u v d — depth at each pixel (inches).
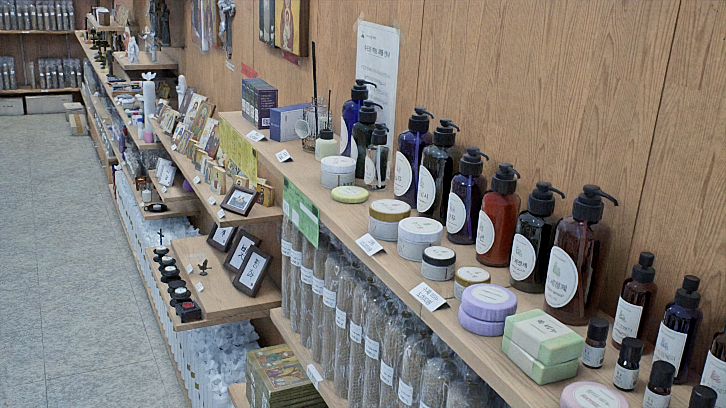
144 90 138.61
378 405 48.79
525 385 32.18
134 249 160.42
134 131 143.24
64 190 198.96
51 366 119.83
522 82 43.83
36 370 118.53
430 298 39.05
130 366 121.08
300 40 78.01
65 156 227.97
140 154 164.76
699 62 32.13
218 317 92.03
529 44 42.85
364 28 63.36
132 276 152.28
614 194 37.74
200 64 128.89
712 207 32.29
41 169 214.74
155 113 132.27
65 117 273.66
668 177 34.38
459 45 49.79
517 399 31.60
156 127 127.13
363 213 51.33
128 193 160.80
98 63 211.32
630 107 36.11
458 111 50.77
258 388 79.16
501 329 35.95
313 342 58.20
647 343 36.26
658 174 34.92
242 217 89.12
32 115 273.78
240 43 103.43
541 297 40.43
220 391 92.02
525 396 31.39
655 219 35.38
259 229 104.37
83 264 156.37
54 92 283.82
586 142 39.26
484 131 48.09
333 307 53.66
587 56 38.52
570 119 40.25
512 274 41.15
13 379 115.86
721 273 32.21
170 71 155.14
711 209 32.35
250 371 82.45
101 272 153.24
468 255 45.37
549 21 41.01
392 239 46.79
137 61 146.13
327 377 56.21
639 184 36.09
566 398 30.03
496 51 45.93
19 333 128.86
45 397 111.93
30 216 180.13
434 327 37.89
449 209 46.82
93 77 256.45
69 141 243.87
